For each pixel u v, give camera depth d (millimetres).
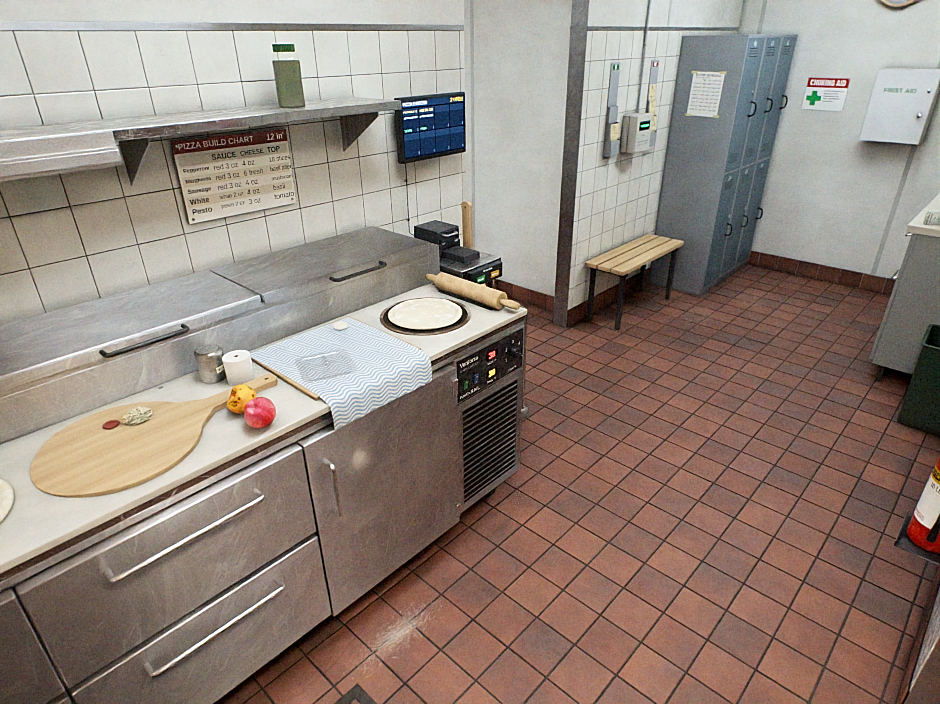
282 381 1743
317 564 1775
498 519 2510
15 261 1723
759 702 1805
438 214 2910
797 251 4953
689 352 3814
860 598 2133
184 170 1971
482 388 2161
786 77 4512
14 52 1579
